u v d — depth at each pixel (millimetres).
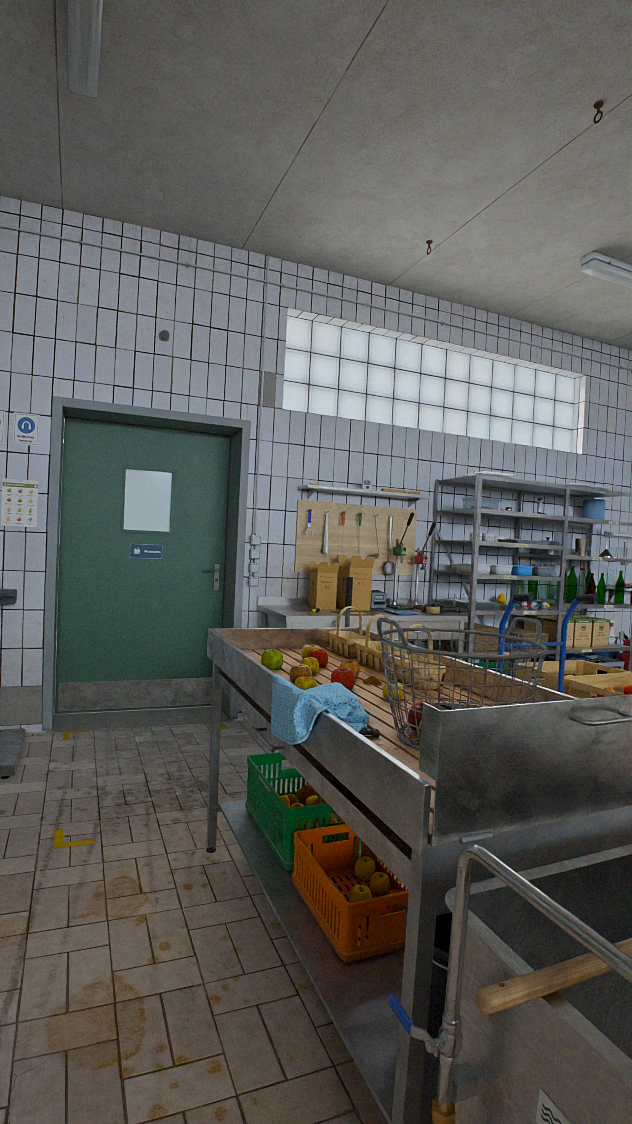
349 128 2765
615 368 5439
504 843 968
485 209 3381
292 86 2511
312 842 1812
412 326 4567
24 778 2943
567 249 3766
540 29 2134
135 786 2935
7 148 2985
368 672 2047
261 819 2107
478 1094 715
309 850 1809
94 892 2018
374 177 3142
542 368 5198
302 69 2411
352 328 4507
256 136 2853
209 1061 1357
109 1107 1217
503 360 5050
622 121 2583
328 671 2032
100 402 3707
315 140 2864
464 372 4931
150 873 2162
